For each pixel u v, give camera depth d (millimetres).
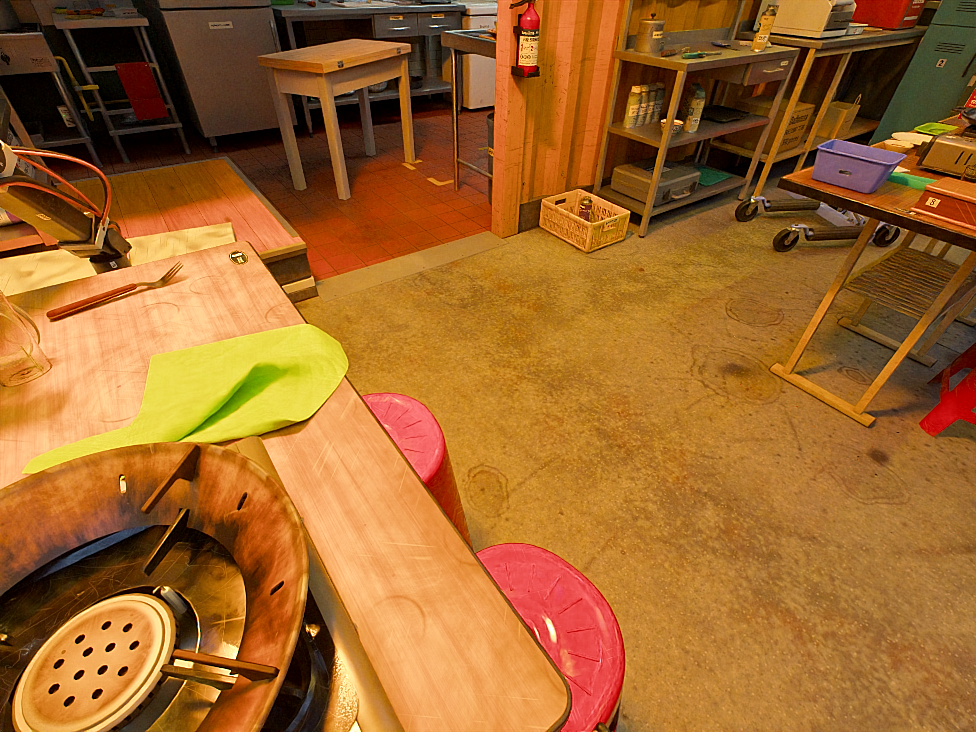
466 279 2308
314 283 2134
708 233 2755
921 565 1247
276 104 2800
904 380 1805
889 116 3459
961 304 1720
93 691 280
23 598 338
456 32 2630
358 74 2831
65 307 725
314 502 492
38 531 334
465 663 383
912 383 1793
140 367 646
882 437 1584
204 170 2645
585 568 1223
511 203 2555
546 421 1609
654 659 1066
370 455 540
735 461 1495
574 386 1744
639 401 1691
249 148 3779
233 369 644
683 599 1168
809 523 1334
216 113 3479
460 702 363
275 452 540
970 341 2003
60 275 995
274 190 3123
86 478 351
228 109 3509
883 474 1468
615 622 693
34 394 603
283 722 286
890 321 2105
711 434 1579
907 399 1726
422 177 3360
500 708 360
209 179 2542
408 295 2189
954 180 1155
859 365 1868
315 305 2112
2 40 2790
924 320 1381
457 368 1807
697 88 2495
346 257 2452
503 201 2515
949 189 1107
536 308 2128
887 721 987
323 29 4217
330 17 3653
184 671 276
